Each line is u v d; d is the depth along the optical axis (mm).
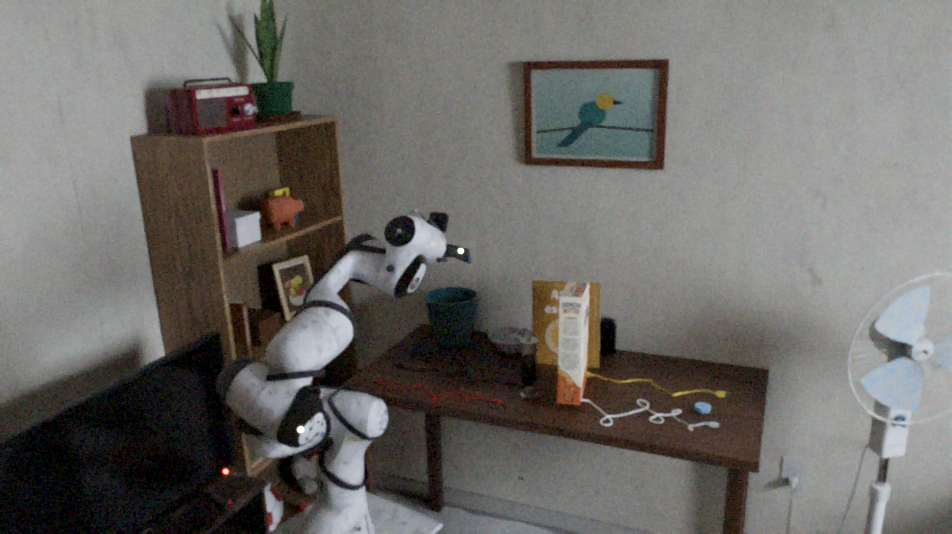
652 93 2176
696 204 2230
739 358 2312
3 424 1868
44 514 1629
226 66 2477
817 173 2077
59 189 1950
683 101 2162
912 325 1828
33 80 1856
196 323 2247
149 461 1895
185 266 2198
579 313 1989
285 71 2661
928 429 2155
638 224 2317
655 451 1875
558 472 2691
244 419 1380
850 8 1935
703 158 2185
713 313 2304
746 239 2203
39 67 1867
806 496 2354
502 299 2579
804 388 2260
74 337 2034
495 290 2580
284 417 1335
